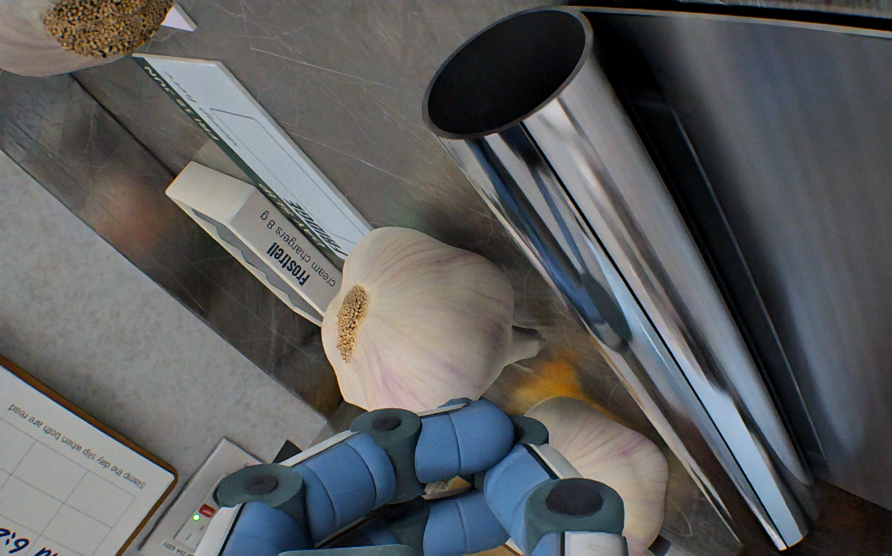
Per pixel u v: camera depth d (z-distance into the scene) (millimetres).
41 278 493
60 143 456
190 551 629
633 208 114
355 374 238
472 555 642
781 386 171
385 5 147
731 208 126
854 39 80
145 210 507
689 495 334
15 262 478
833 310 130
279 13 181
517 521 146
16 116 433
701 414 149
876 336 127
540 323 260
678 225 123
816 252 120
